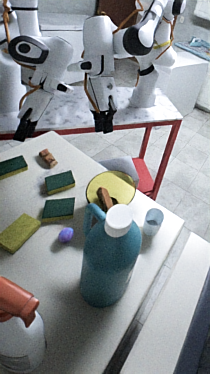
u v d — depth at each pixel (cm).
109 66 61.0
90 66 56.7
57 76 66.8
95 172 73.5
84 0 302.9
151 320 43.4
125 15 373.8
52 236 51.3
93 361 35.1
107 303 41.9
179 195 179.0
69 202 58.7
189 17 361.6
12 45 59.1
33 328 28.3
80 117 96.6
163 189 179.0
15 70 80.2
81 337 37.4
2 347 26.0
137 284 48.7
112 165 146.6
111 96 61.0
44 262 45.9
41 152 69.6
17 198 56.1
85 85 60.9
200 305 47.2
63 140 81.0
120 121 104.5
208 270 56.2
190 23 363.6
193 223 159.5
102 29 59.6
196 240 63.8
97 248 37.0
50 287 42.4
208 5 313.0
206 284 51.8
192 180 199.4
